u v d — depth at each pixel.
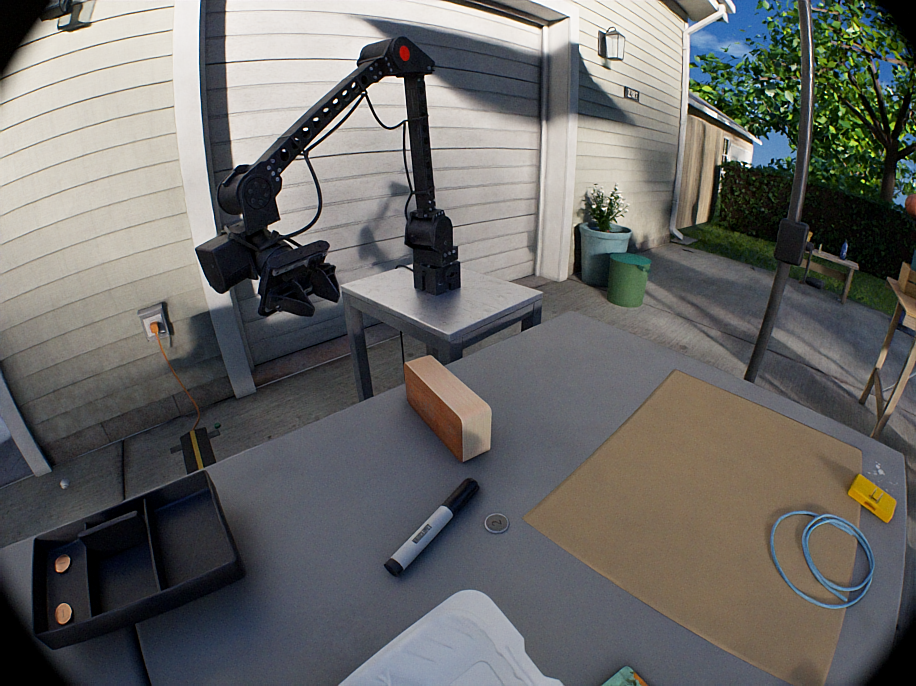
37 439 1.093
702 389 0.579
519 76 2.528
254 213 0.470
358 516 0.384
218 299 1.567
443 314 0.838
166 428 1.534
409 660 0.201
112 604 0.209
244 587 0.293
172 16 0.980
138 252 1.278
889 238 3.790
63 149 0.906
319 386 1.895
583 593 0.302
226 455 1.422
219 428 1.570
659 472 0.429
